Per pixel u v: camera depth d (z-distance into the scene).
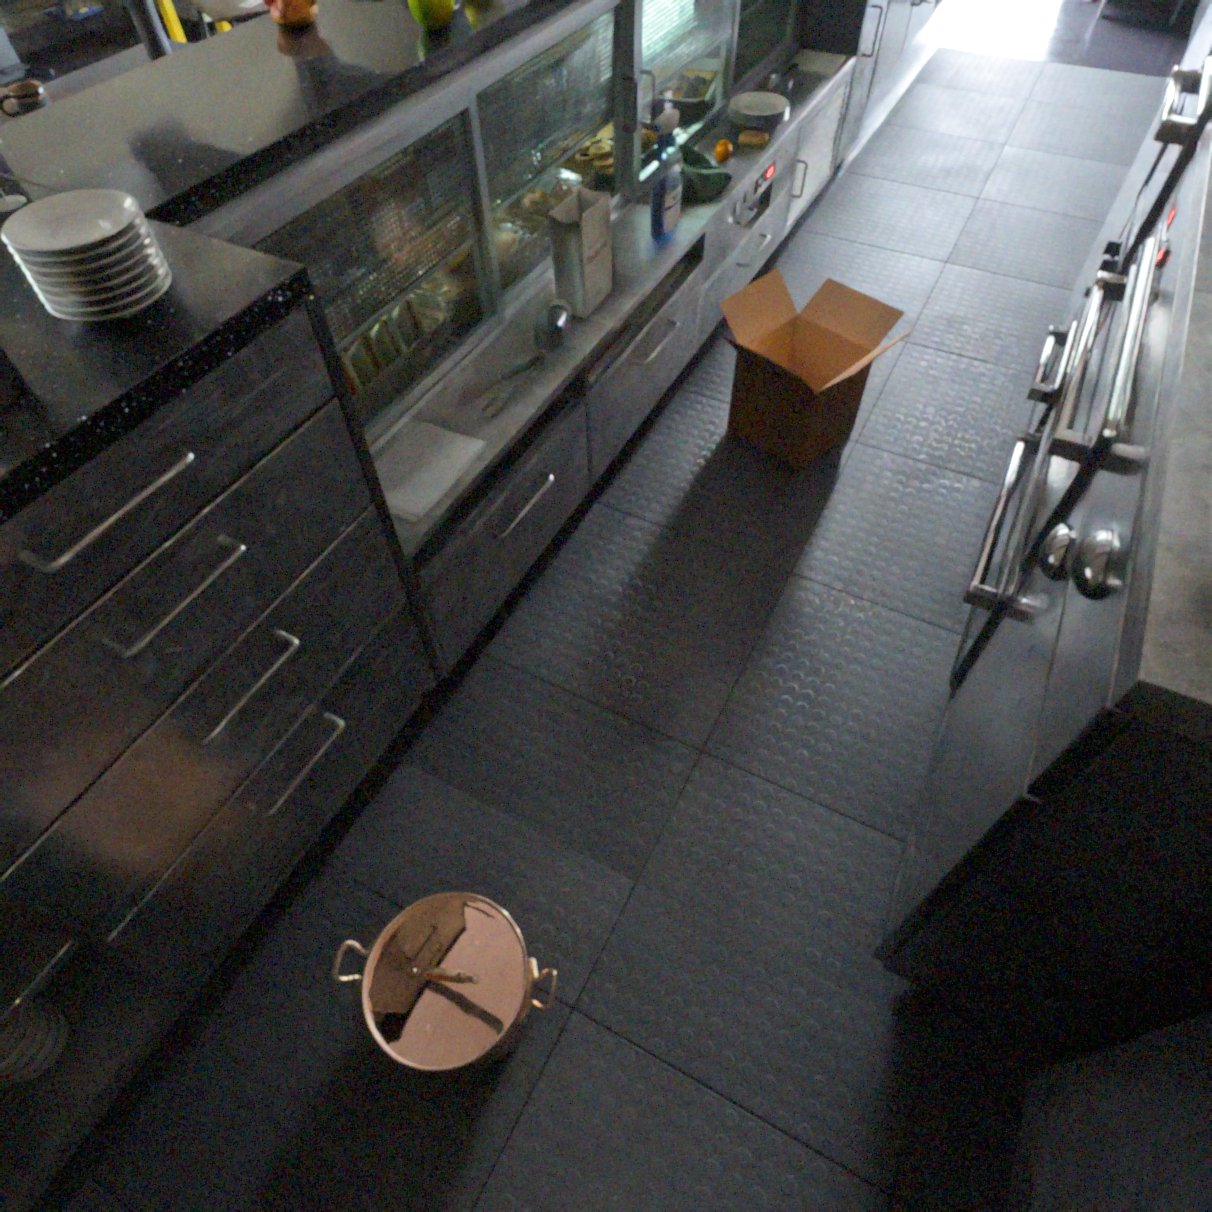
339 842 1.394
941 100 3.388
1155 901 0.722
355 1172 1.099
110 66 3.107
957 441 2.024
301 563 1.005
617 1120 1.131
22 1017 0.995
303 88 1.117
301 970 1.263
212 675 0.936
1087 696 0.635
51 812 0.802
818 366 2.024
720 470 1.972
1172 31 3.858
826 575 1.754
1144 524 0.676
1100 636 0.665
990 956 0.957
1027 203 2.804
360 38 1.243
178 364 0.724
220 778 1.016
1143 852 0.680
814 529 1.841
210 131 1.029
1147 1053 0.763
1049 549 0.938
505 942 1.170
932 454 1.995
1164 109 1.267
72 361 0.716
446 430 1.386
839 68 2.424
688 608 1.703
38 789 0.779
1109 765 0.624
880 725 1.518
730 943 1.277
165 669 0.868
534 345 1.545
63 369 0.709
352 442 1.017
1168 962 0.783
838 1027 1.199
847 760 1.474
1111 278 1.230
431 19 1.234
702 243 1.892
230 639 0.941
